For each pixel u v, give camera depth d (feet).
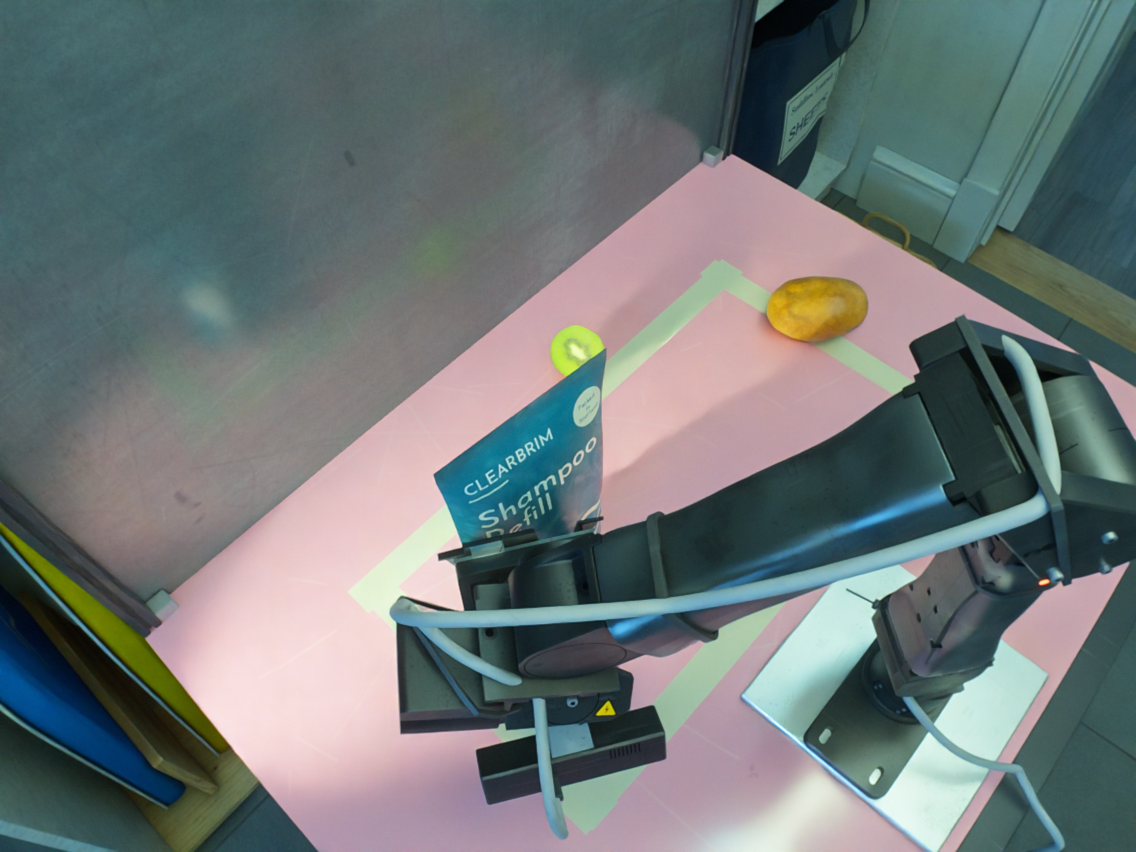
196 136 1.683
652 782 2.184
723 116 3.330
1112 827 4.615
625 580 1.317
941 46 5.959
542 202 2.781
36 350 1.683
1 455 1.759
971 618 1.543
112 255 1.695
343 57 1.842
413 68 2.017
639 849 2.096
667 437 2.758
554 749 1.772
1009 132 6.000
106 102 1.494
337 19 1.769
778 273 3.135
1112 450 1.119
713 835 2.109
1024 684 2.257
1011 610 1.509
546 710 1.609
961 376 1.086
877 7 5.962
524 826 2.132
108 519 2.120
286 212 1.987
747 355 2.931
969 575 1.453
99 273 1.696
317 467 2.700
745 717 2.269
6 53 1.309
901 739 2.160
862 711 2.204
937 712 2.176
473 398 2.858
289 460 2.566
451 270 2.625
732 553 1.226
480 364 2.934
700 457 2.714
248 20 1.614
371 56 1.899
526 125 2.477
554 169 2.720
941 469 1.058
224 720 2.290
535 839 2.115
